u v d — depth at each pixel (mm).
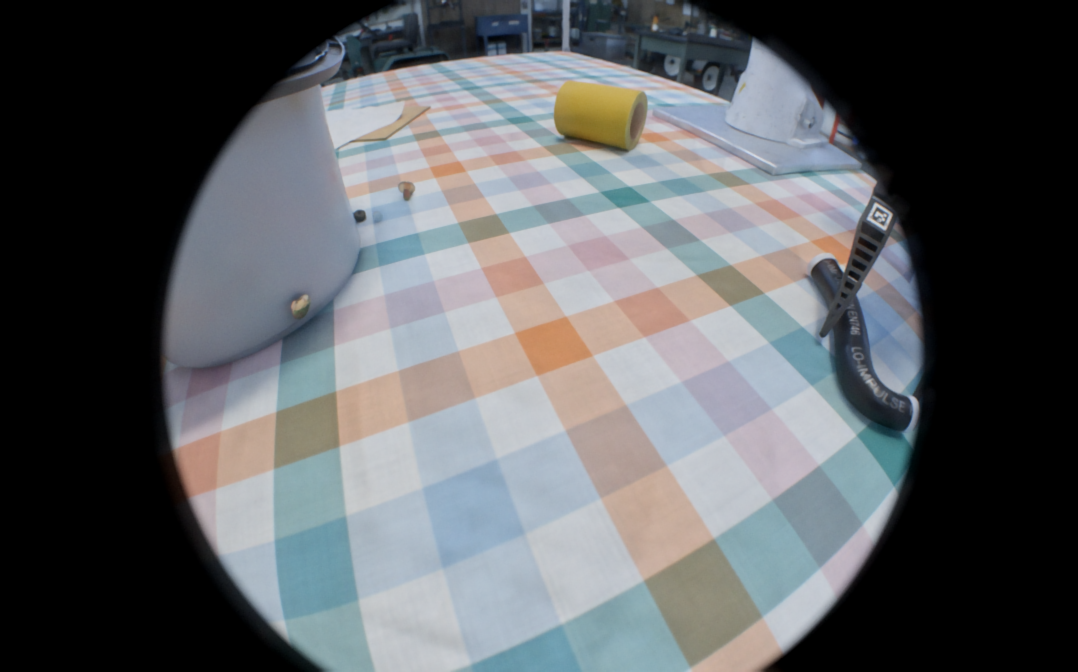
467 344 235
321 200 223
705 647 126
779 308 257
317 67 172
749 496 167
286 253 207
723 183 403
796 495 166
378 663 122
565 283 276
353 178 423
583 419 197
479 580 146
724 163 448
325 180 224
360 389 211
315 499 167
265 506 163
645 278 279
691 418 197
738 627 129
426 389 211
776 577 141
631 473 177
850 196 409
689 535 157
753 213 355
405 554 152
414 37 2955
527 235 321
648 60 3716
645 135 514
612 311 255
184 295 167
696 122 530
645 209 354
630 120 418
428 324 247
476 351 231
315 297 244
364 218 346
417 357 228
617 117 415
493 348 232
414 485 173
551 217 342
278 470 176
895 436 183
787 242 319
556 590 143
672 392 209
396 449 186
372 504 167
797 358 225
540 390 210
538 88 738
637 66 2637
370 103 717
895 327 245
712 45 2166
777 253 306
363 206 369
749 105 486
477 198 371
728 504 165
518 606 139
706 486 171
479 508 166
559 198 369
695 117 552
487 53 4897
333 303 264
